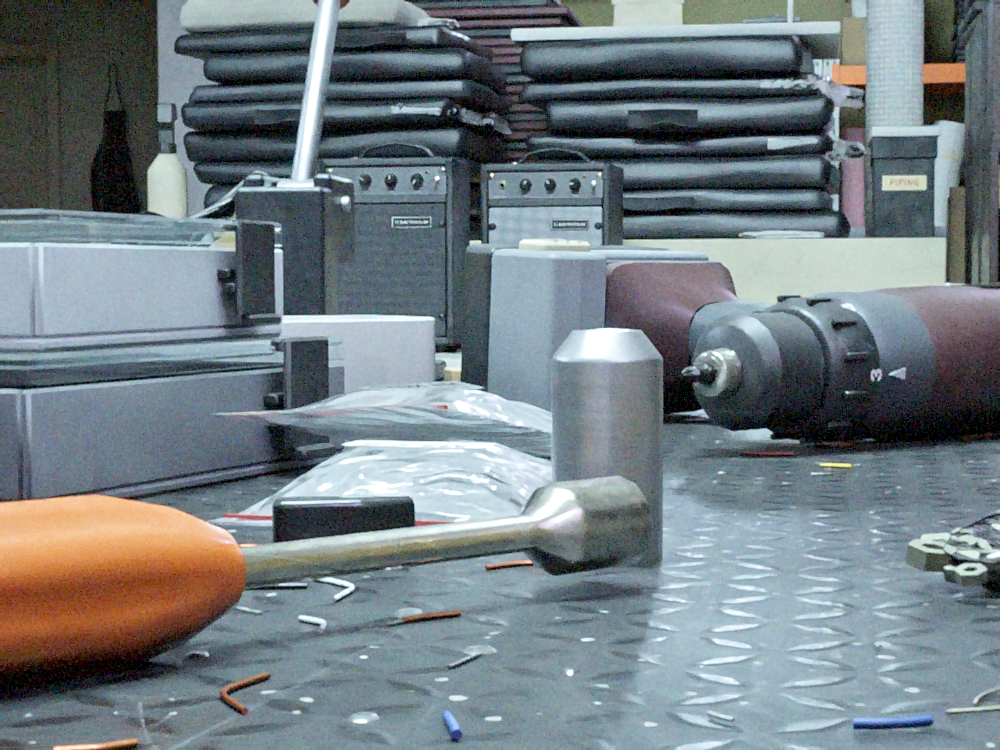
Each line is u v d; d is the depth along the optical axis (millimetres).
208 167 3451
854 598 381
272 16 3453
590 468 422
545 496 382
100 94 10030
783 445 724
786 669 313
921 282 3177
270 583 337
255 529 488
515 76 3828
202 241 3194
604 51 3307
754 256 3222
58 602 297
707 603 376
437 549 360
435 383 574
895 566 423
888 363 700
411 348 803
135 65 9990
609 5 9555
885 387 701
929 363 715
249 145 3471
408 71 3379
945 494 561
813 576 409
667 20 3626
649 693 295
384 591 391
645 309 821
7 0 10092
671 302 824
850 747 261
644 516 390
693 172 3312
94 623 300
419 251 2863
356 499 434
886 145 3205
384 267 2872
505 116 3847
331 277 971
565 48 3327
